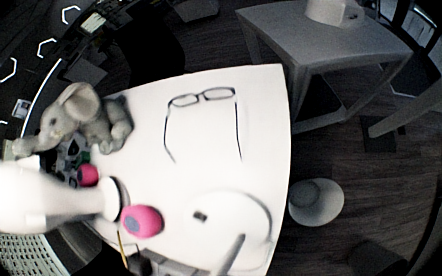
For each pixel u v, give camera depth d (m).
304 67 0.237
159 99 0.355
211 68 1.327
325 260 0.537
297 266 0.595
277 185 0.211
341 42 0.204
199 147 0.276
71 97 0.222
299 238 0.684
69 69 1.729
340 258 0.494
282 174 0.213
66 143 0.557
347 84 0.835
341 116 0.689
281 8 0.298
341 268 0.443
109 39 1.970
